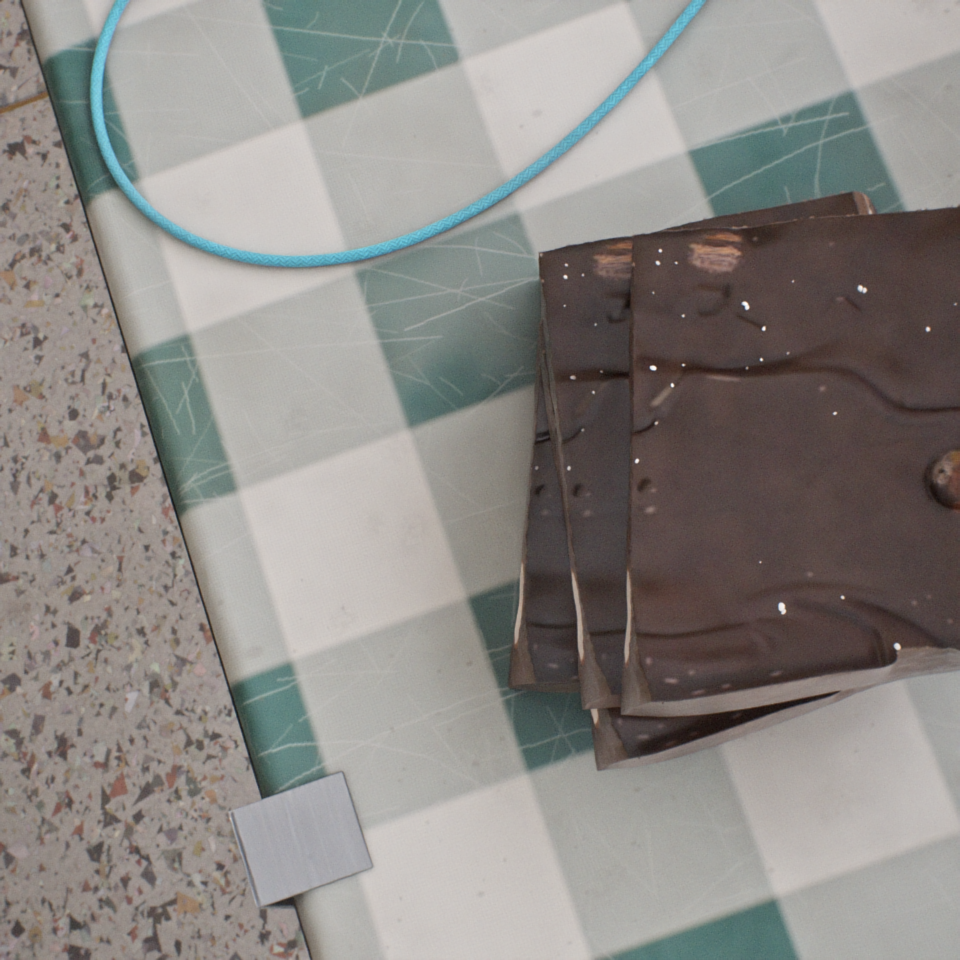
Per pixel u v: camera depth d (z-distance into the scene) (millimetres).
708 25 462
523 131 461
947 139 447
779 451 369
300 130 469
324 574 440
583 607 384
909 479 362
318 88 471
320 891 422
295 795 427
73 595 1239
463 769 424
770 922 408
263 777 432
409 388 449
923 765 412
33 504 1259
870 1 458
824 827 411
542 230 454
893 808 410
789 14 460
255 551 443
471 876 418
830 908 407
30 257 1305
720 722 388
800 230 383
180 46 479
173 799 1197
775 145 452
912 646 351
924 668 361
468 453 443
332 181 465
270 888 422
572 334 404
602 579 387
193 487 450
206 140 472
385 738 429
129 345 464
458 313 452
